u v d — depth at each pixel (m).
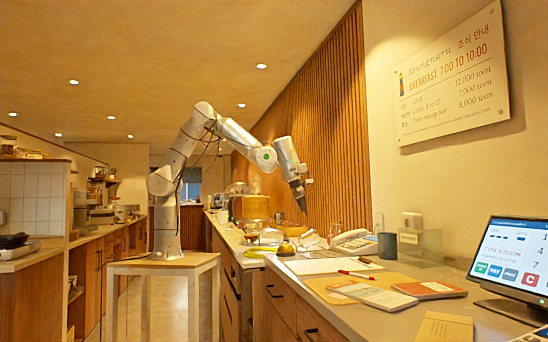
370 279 0.943
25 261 1.644
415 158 1.295
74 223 2.959
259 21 1.941
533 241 0.681
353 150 1.802
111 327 1.506
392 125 1.444
